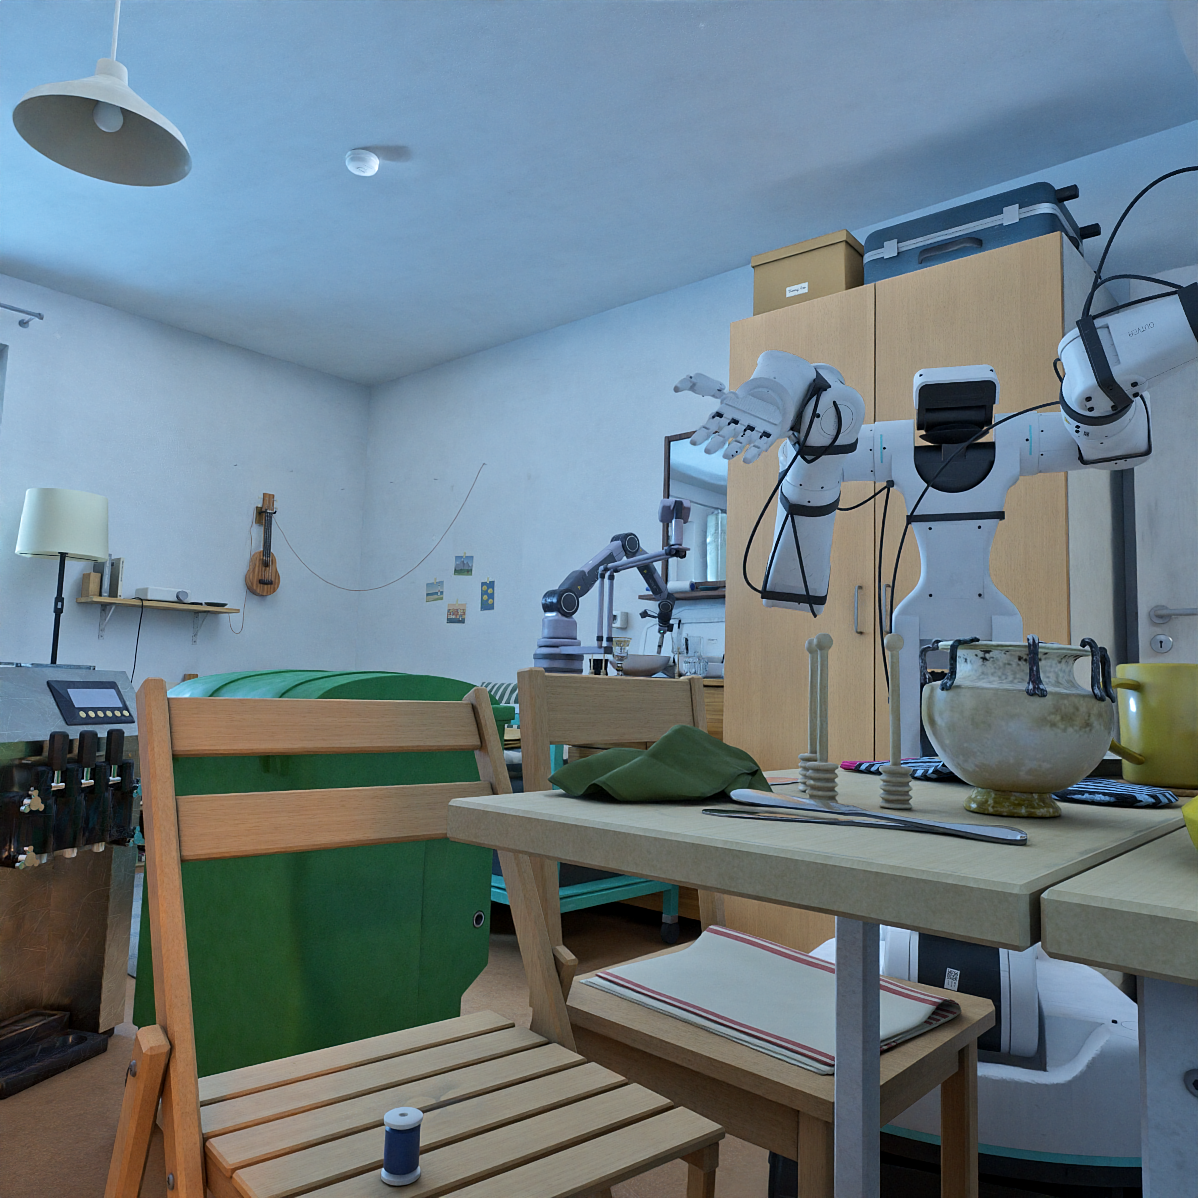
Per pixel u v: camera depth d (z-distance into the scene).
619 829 0.485
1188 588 2.471
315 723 0.987
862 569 2.648
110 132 2.152
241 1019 1.505
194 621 4.585
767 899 0.425
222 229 3.569
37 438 4.104
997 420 1.495
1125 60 2.481
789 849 0.423
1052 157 2.932
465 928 1.788
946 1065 1.074
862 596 2.640
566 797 0.602
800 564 1.322
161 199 3.357
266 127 2.899
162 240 3.674
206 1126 0.753
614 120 2.810
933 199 3.200
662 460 3.927
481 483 4.685
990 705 0.547
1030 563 2.349
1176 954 0.319
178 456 4.566
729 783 0.604
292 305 4.274
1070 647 0.554
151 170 2.215
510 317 4.337
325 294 4.141
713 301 3.829
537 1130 0.763
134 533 4.395
